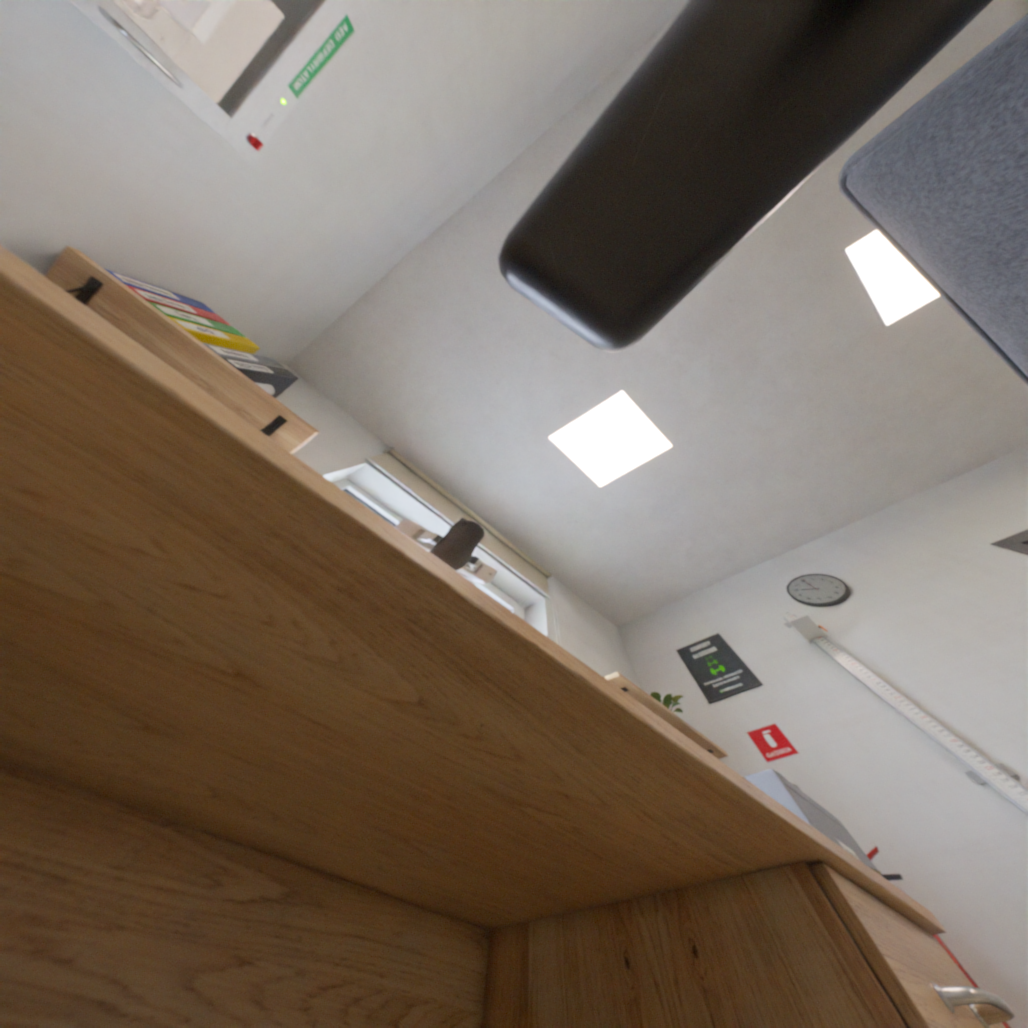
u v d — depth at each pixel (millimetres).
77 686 289
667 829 381
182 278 1131
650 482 2232
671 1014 371
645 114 86
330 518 214
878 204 313
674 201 93
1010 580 1556
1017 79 205
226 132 719
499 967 483
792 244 1676
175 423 189
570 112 1486
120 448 196
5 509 215
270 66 670
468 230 1671
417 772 338
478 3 930
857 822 1204
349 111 980
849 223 1637
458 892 466
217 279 1211
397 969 427
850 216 1625
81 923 310
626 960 422
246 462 199
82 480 205
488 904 483
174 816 385
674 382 1962
